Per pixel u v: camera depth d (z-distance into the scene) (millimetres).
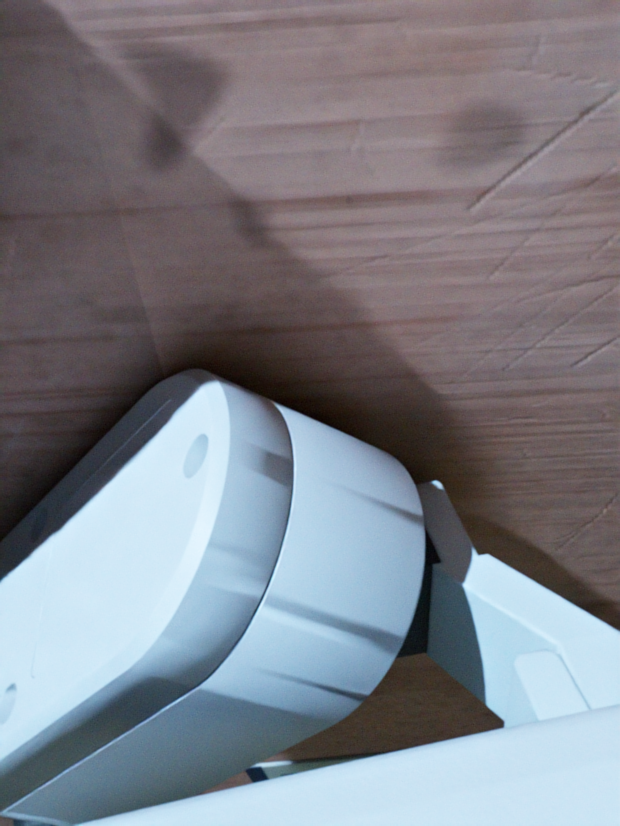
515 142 101
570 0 89
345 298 117
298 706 116
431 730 229
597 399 134
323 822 91
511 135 100
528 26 91
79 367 126
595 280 116
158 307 118
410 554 116
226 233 109
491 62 94
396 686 208
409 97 96
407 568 116
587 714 100
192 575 102
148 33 90
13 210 106
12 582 143
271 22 90
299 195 105
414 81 95
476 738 99
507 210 108
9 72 93
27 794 137
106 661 108
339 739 232
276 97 96
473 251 112
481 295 118
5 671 132
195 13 89
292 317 120
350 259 113
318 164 102
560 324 122
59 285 115
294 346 124
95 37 91
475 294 117
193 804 94
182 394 118
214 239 110
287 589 107
